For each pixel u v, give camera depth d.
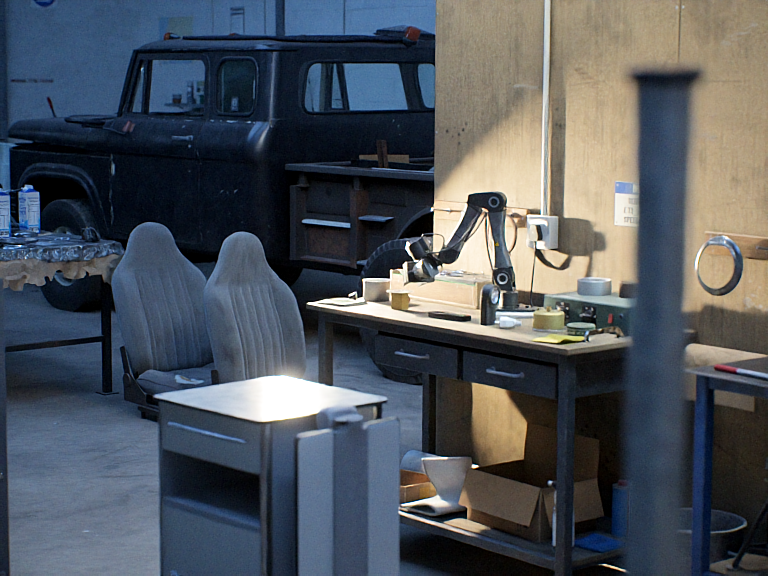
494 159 6.381
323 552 4.317
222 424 4.393
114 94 17.795
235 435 4.359
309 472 4.259
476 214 6.019
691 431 5.769
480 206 6.000
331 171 10.318
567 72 6.068
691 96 1.538
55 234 9.584
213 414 4.417
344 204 10.385
